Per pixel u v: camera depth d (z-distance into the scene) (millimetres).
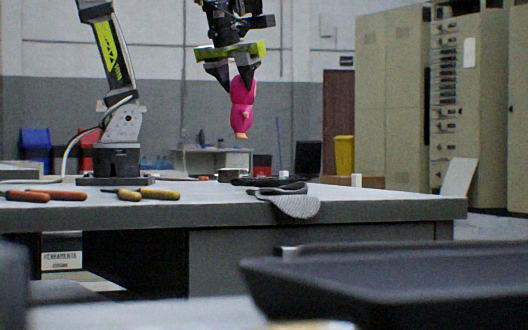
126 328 598
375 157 13831
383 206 1814
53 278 3922
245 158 18631
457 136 12115
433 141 12570
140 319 627
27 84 17985
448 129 12280
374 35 14408
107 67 2311
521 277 711
